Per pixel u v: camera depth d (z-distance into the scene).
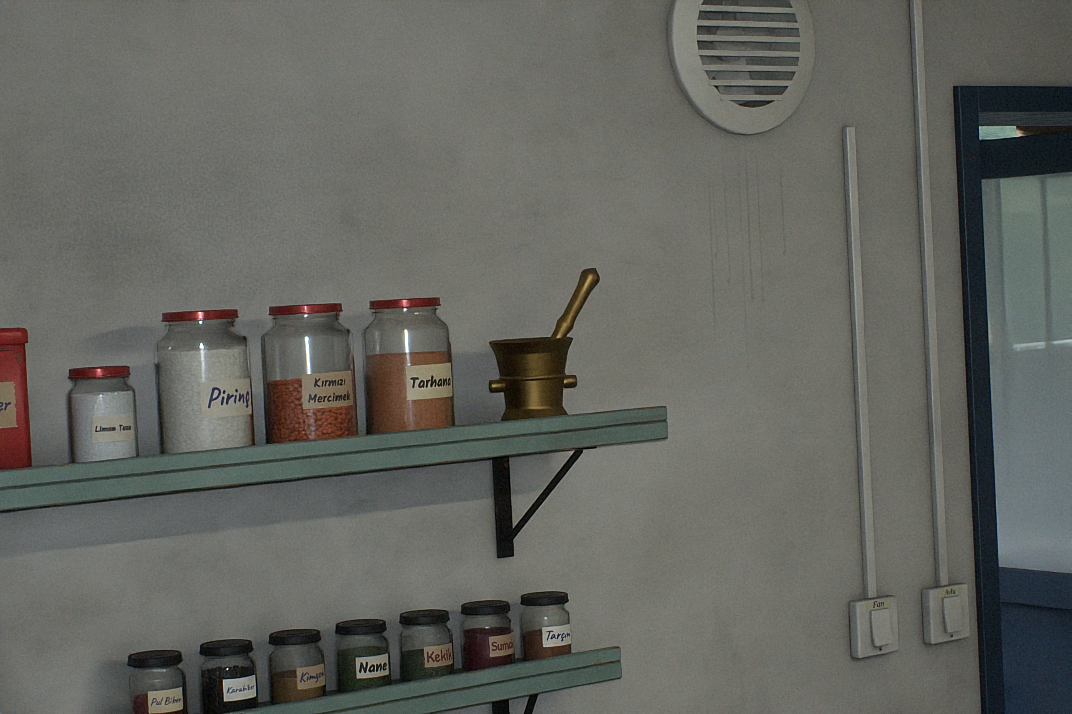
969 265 3.471
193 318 2.566
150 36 2.694
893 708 3.393
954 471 3.469
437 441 2.662
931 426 3.432
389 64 2.886
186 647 2.720
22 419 2.417
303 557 2.812
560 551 3.039
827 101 3.320
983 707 3.498
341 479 2.844
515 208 2.998
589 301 3.068
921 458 3.428
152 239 2.695
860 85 3.358
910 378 3.415
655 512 3.133
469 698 2.797
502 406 2.986
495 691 2.819
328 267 2.834
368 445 2.608
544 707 3.024
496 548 2.980
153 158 2.696
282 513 2.796
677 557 3.155
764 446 3.248
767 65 3.314
